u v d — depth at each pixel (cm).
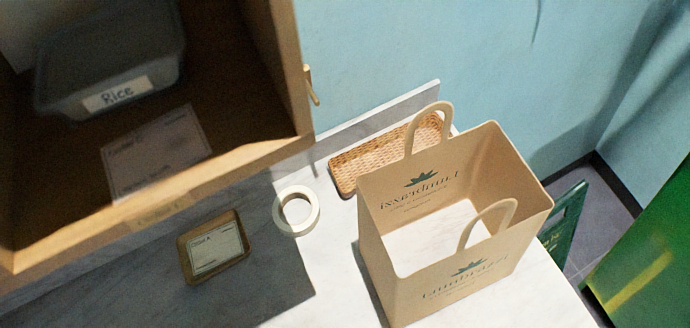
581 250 166.4
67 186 40.5
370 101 88.2
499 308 72.4
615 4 107.7
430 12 78.8
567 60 115.8
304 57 72.0
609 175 177.4
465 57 93.2
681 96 132.0
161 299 77.2
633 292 127.4
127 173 40.7
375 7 71.9
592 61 123.5
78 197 39.7
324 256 79.3
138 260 81.5
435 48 86.4
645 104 148.0
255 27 42.8
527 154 148.4
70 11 48.6
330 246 80.3
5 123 43.1
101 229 37.8
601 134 172.4
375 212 72.7
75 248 37.7
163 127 43.3
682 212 100.8
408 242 79.7
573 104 137.9
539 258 76.5
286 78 35.8
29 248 37.1
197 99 45.2
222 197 84.2
